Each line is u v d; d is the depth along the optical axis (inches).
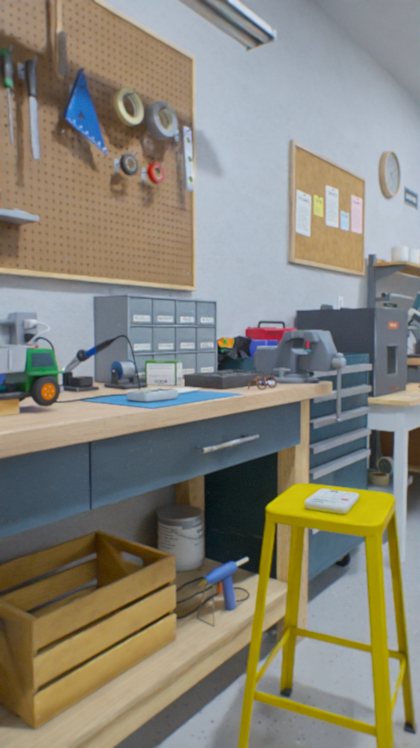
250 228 100.93
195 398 54.58
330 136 123.66
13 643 48.65
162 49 80.11
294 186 110.74
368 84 138.24
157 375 69.58
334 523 49.15
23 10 62.66
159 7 80.67
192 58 84.77
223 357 84.54
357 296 138.40
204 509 91.28
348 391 88.95
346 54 128.11
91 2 69.96
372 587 47.85
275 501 54.54
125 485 48.41
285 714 61.99
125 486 48.41
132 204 76.80
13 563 58.94
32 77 61.15
